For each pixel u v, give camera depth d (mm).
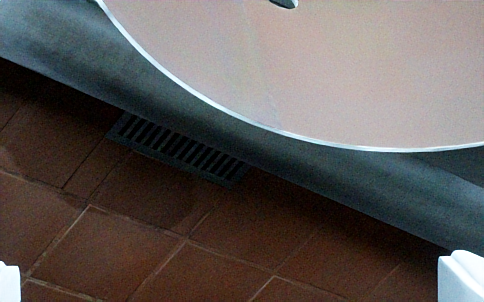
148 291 1904
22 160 1698
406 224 589
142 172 1750
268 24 287
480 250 607
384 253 1945
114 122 1685
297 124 262
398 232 1921
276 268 1925
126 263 1859
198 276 1903
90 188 1751
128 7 245
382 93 280
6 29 478
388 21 299
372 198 571
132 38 237
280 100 266
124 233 1819
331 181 560
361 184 564
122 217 1800
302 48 285
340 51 288
